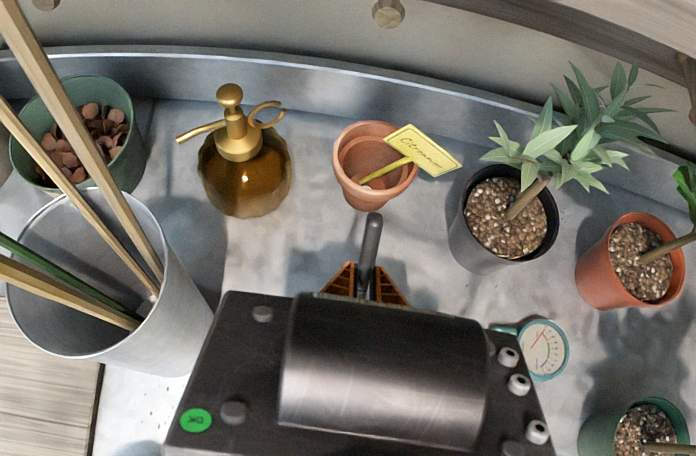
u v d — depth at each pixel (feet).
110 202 0.573
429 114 1.305
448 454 0.356
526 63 1.097
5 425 1.373
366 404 0.347
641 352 1.445
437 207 1.421
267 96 1.340
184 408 0.361
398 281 1.428
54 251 0.895
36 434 1.375
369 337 0.347
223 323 0.436
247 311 0.452
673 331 1.444
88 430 1.380
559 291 1.434
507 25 0.978
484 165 1.417
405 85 1.191
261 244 1.419
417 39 1.106
